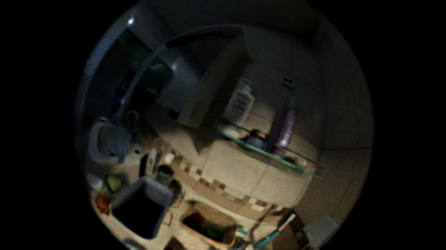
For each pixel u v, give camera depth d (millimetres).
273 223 225
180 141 427
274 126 334
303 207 167
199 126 405
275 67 378
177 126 449
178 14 490
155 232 52
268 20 431
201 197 339
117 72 789
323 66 239
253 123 358
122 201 57
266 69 389
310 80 309
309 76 313
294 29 346
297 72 339
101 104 630
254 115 363
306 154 270
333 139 176
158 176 286
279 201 258
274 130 331
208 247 105
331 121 210
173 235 108
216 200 328
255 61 414
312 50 313
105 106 799
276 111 342
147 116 563
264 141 240
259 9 307
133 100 784
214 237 153
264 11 310
